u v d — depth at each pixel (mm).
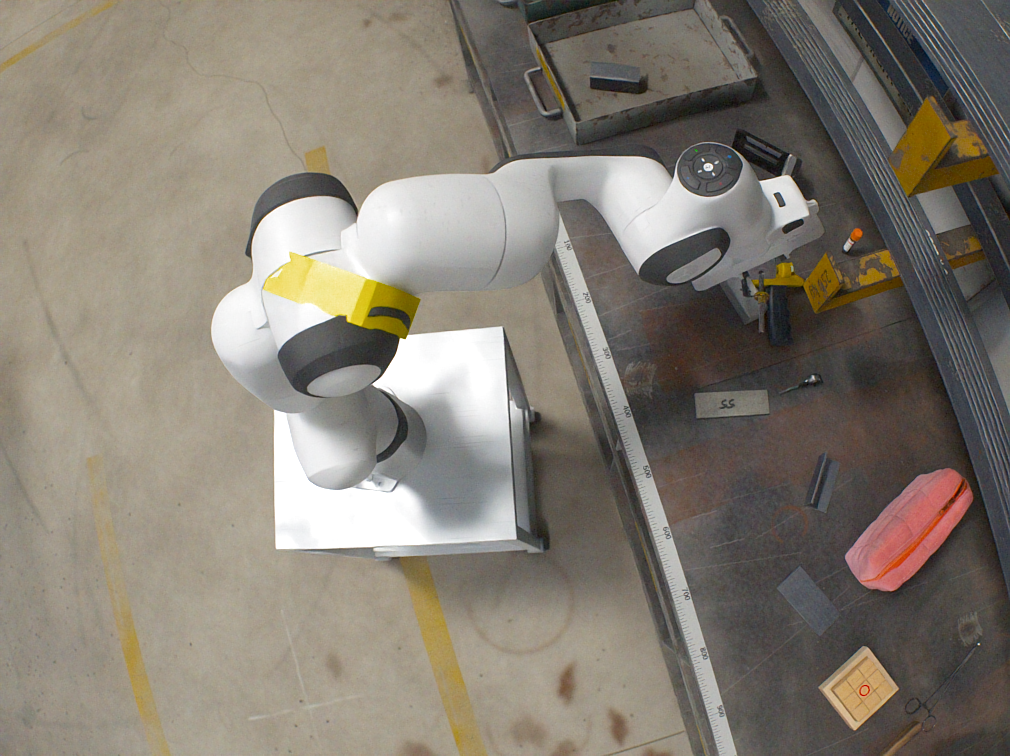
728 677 1046
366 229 610
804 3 1311
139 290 2312
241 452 2135
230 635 2006
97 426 2210
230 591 2038
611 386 1171
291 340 612
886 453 1099
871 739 990
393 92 2388
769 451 1122
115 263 2353
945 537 950
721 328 1177
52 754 1952
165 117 2491
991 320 1080
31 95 2659
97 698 1990
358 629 1979
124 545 2103
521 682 1903
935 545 948
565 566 1967
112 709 1978
